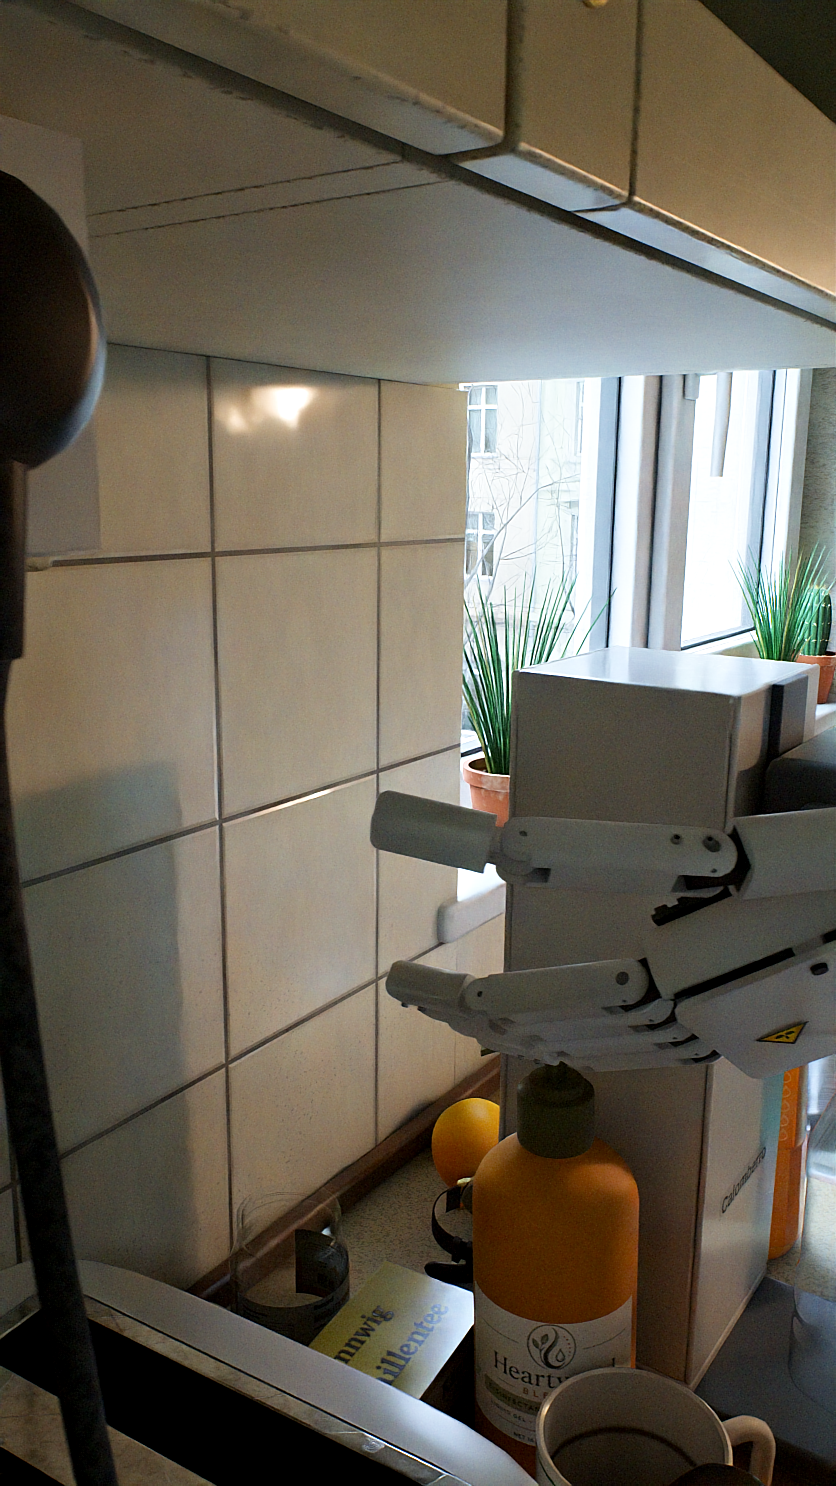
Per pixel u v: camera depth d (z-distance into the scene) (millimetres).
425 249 326
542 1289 534
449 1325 596
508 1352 549
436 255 334
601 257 334
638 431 1297
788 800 537
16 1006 179
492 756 987
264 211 282
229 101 201
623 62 266
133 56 180
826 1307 681
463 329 493
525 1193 537
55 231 158
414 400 763
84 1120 610
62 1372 191
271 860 706
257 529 657
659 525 1342
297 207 278
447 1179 799
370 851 791
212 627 638
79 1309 191
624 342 531
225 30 173
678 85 290
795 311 444
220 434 624
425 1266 729
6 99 201
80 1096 605
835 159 397
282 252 332
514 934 621
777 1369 633
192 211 283
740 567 1570
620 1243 539
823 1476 574
